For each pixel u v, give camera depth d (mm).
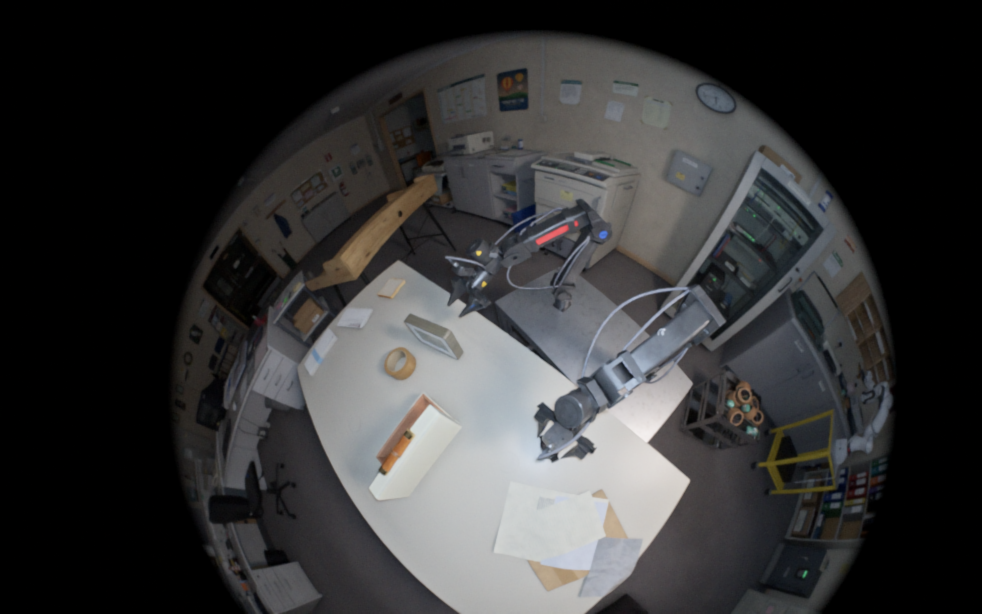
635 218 1473
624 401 686
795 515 895
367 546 1024
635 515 513
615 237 1607
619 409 677
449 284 1730
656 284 1766
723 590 827
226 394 588
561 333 766
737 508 1091
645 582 975
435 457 499
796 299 636
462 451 574
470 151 1257
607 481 548
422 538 487
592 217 409
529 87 532
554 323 780
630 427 658
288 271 2314
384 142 1595
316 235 2275
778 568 622
